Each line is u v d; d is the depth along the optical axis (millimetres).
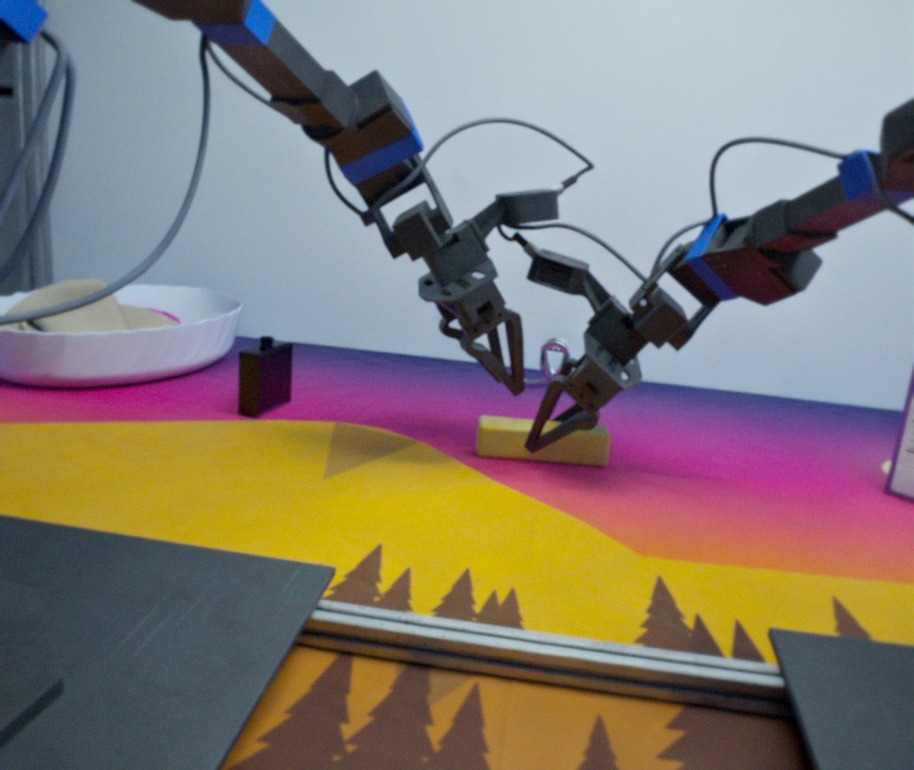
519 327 725
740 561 632
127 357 899
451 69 1042
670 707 458
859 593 595
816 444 910
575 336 1106
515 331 725
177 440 785
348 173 670
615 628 532
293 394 944
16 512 620
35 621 428
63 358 871
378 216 729
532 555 619
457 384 1030
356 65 1059
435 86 1051
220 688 405
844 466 849
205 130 524
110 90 1116
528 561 610
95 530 548
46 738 360
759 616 557
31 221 369
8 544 520
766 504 741
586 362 743
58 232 1181
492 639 474
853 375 1063
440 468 768
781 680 453
